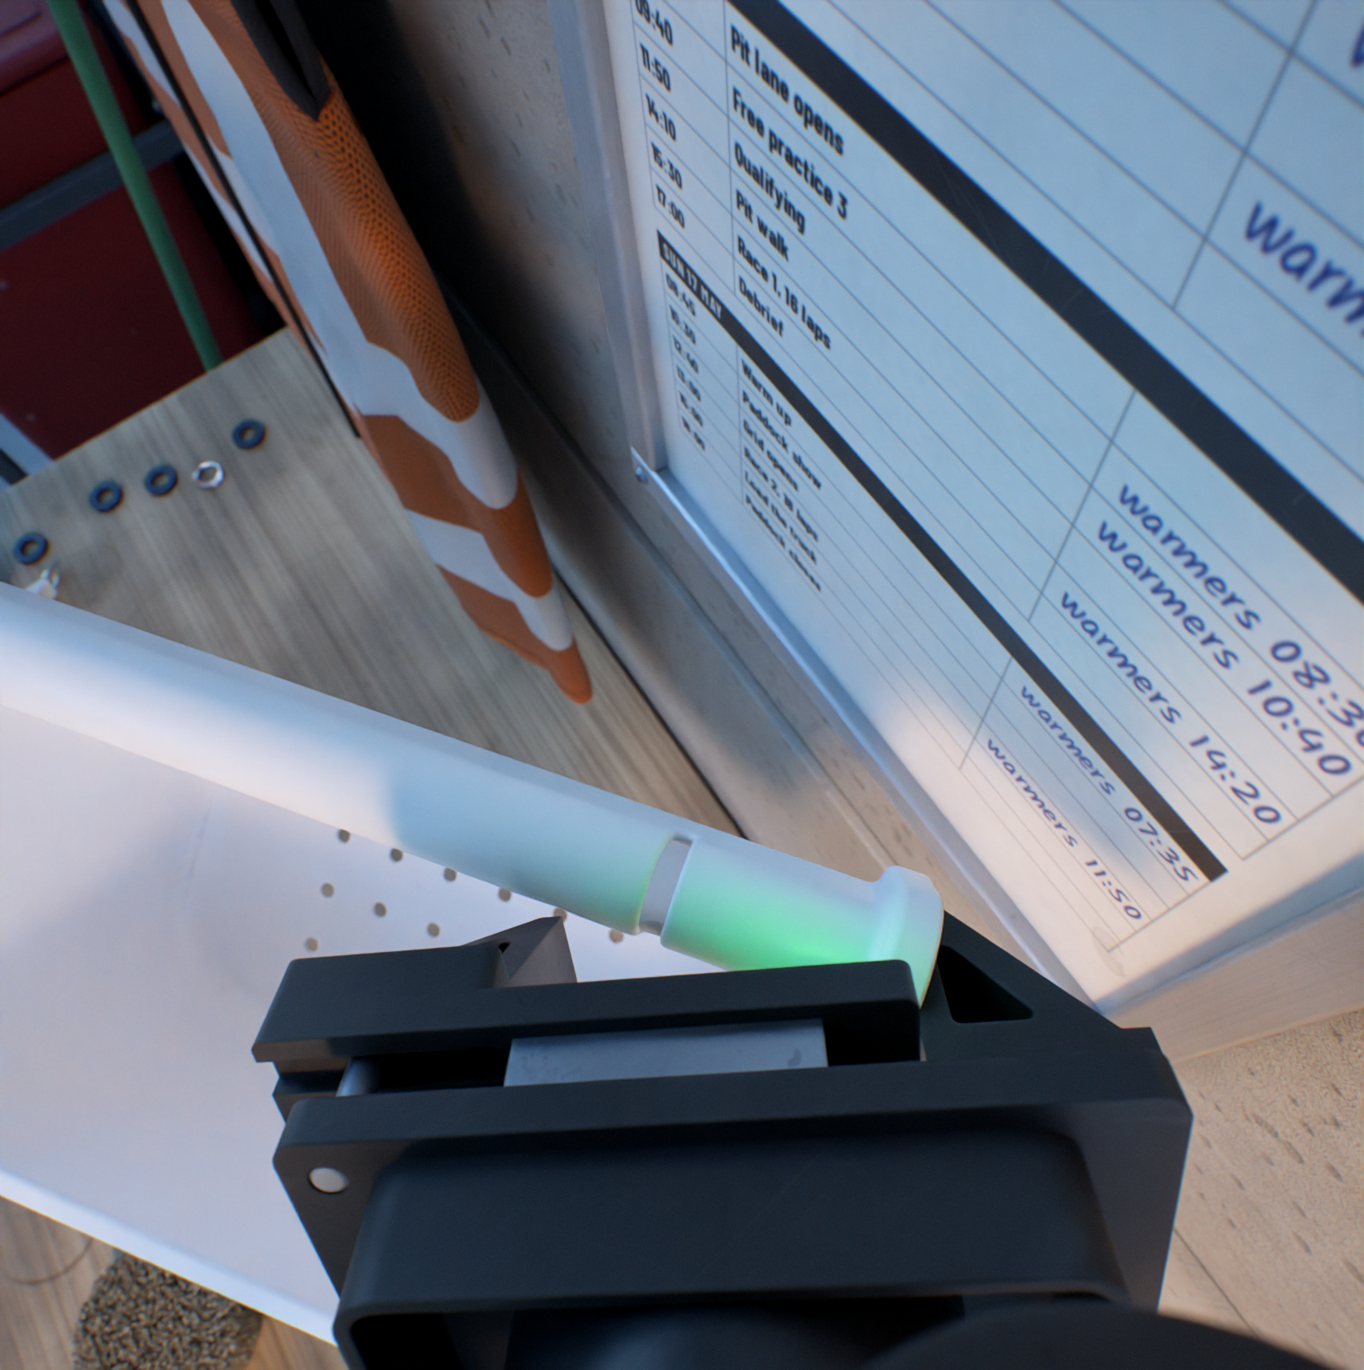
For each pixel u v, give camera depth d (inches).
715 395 11.21
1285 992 7.36
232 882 16.76
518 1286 4.57
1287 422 4.99
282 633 30.21
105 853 14.83
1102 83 4.85
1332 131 4.06
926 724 11.13
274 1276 11.76
